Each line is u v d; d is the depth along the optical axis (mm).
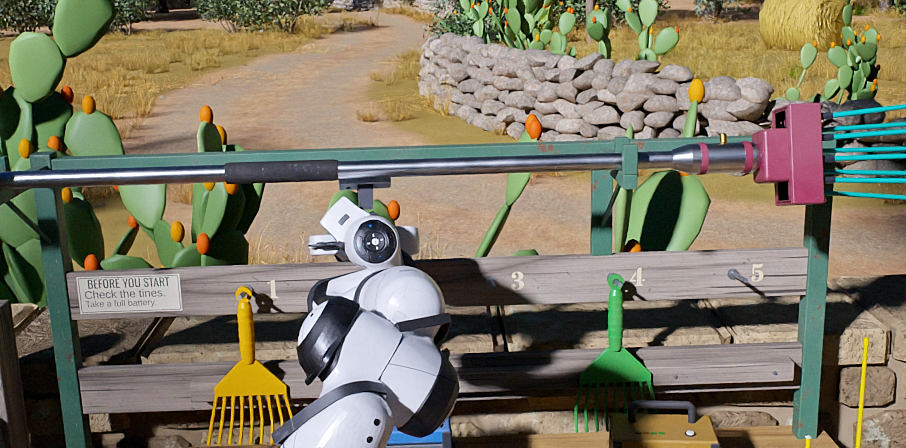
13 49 3783
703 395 2227
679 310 2364
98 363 2157
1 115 3983
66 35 3767
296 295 2031
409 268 1416
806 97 12086
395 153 1964
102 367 2068
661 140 1977
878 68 9427
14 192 1793
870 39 9388
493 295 2042
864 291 2455
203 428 2233
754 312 2334
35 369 2156
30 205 3924
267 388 2023
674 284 2047
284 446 1220
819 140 1724
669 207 3093
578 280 2040
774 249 2041
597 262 2031
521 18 11208
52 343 2260
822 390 2252
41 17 29071
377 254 1621
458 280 2033
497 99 11581
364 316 1287
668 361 2072
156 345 2230
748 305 2383
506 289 2040
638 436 1863
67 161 1951
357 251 1623
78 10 3744
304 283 2025
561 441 2153
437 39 14082
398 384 1267
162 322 2409
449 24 18209
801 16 19198
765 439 2137
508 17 11073
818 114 1725
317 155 1961
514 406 2240
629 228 3135
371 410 1201
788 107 1731
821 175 1723
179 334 2296
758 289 2054
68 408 2072
